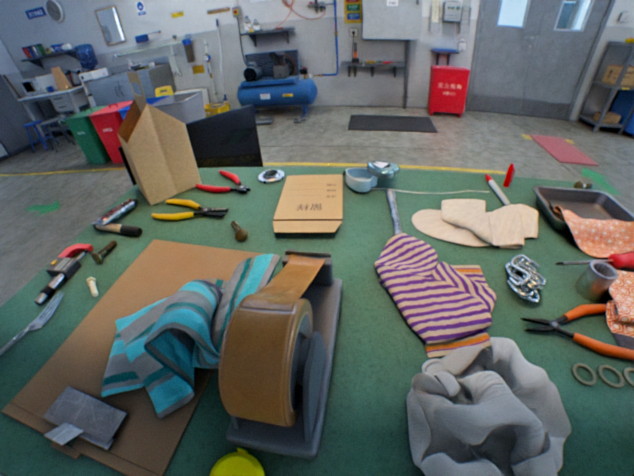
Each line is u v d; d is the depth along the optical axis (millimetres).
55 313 372
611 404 233
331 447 239
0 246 1901
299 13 3316
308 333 251
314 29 3420
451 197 553
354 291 387
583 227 410
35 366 304
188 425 257
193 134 1856
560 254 406
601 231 406
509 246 427
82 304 386
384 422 253
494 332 317
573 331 301
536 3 2760
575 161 2425
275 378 179
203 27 3547
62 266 428
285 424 189
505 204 514
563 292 349
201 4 3355
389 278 377
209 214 540
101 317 363
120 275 434
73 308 380
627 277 343
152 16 3498
